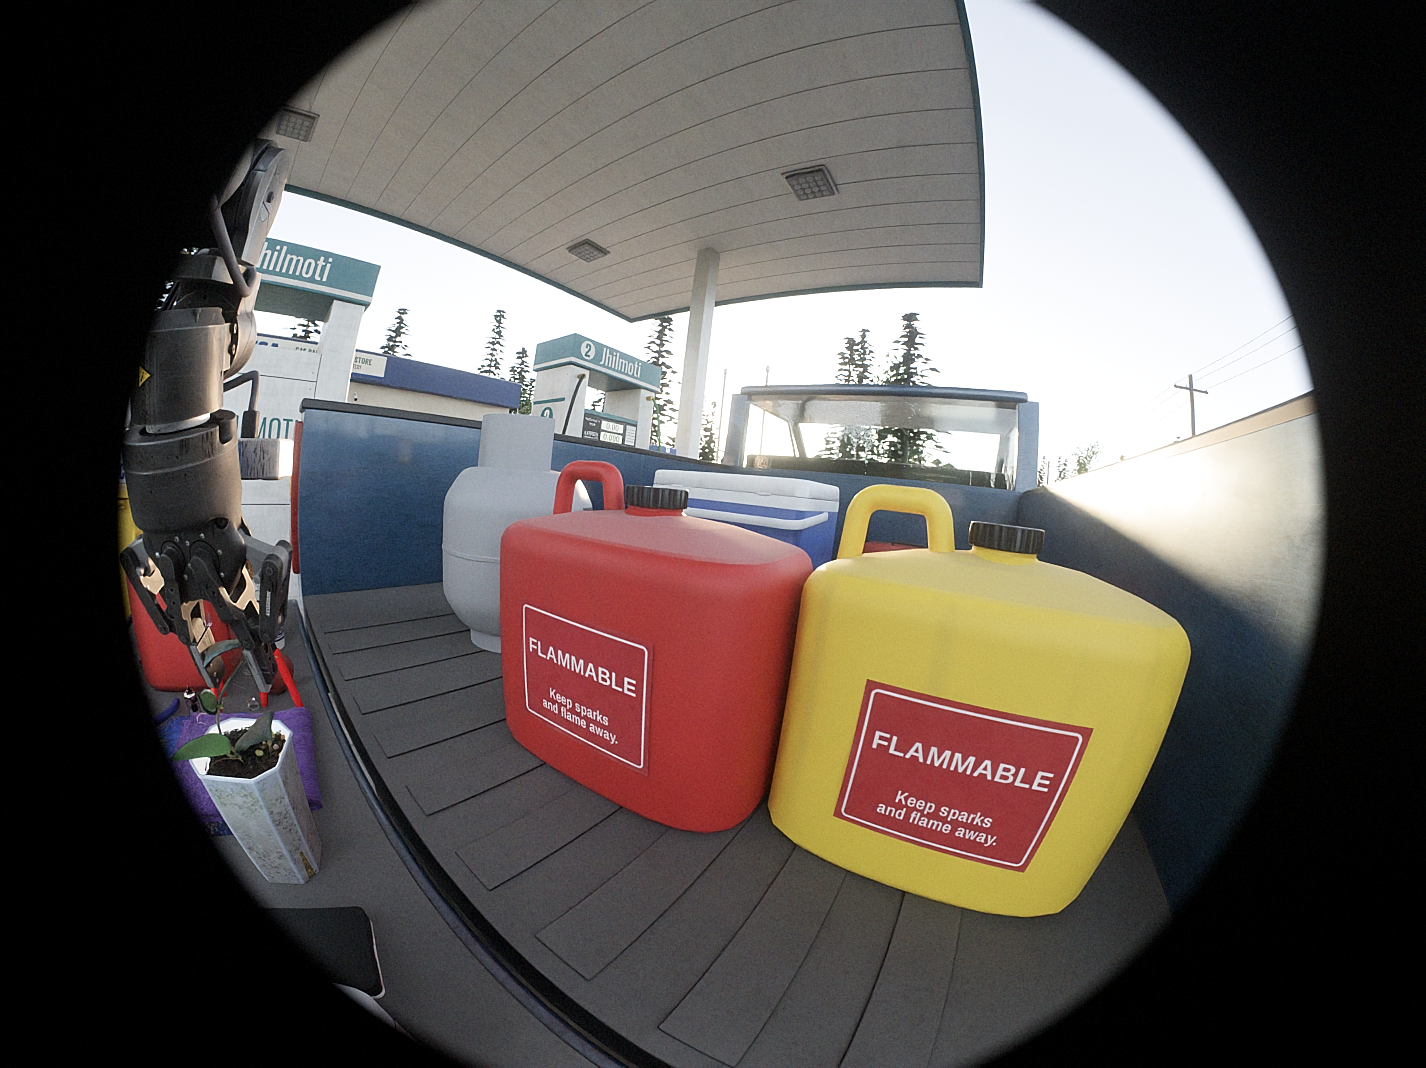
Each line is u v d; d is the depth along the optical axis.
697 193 3.546
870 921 0.245
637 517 0.440
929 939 0.212
